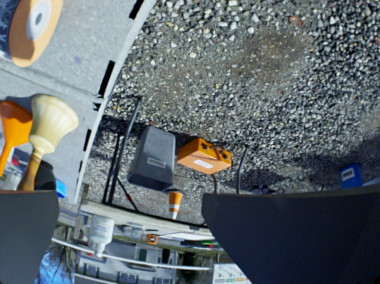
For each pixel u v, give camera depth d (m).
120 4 0.132
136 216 0.979
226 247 0.073
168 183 1.530
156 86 1.248
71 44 0.164
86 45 0.166
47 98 0.225
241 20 0.827
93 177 2.869
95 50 0.171
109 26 0.150
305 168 1.962
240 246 0.066
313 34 0.797
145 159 1.434
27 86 0.214
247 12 0.785
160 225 1.023
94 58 0.180
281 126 1.439
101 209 0.906
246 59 1.010
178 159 1.770
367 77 0.903
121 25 0.149
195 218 4.386
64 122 0.248
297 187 2.463
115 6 0.133
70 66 0.188
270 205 0.056
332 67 0.935
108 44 0.166
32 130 0.219
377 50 0.727
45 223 0.058
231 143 1.708
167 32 0.927
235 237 0.068
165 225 1.034
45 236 0.056
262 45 0.921
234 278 1.766
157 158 1.483
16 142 0.266
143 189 2.965
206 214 0.089
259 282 0.054
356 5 0.566
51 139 0.231
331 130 1.398
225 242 0.073
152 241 1.428
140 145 1.506
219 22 0.856
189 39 0.951
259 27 0.838
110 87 0.225
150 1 0.135
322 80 1.022
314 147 1.634
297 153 1.735
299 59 0.944
